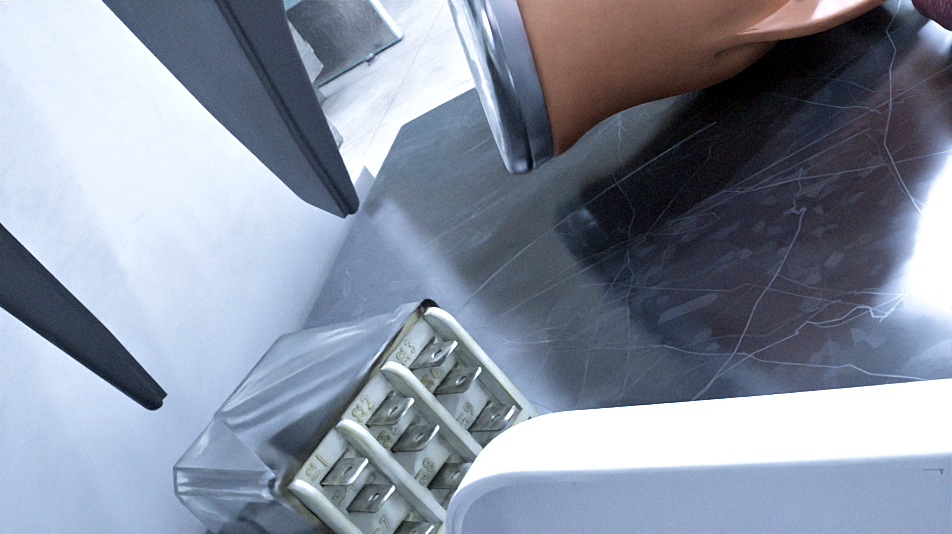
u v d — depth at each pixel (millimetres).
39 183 241
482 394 178
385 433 167
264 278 296
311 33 4206
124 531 227
